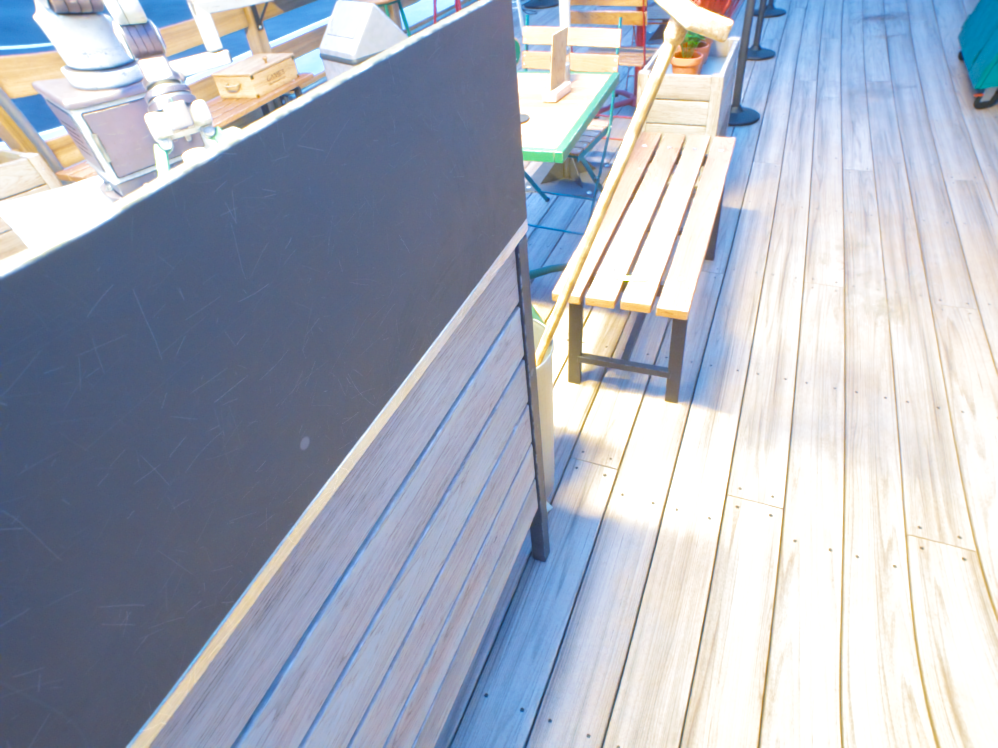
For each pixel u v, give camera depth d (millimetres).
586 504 1617
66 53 990
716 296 2260
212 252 378
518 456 1115
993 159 2872
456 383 784
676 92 2392
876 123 3347
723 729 1185
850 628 1306
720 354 2016
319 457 528
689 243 1705
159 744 425
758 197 2806
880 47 4347
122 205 318
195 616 425
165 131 838
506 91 735
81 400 316
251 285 415
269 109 3869
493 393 922
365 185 512
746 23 3202
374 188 524
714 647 1308
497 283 847
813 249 2440
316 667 602
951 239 2408
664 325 2160
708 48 2503
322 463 534
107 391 329
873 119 3393
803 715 1188
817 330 2063
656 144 2255
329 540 580
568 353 1894
